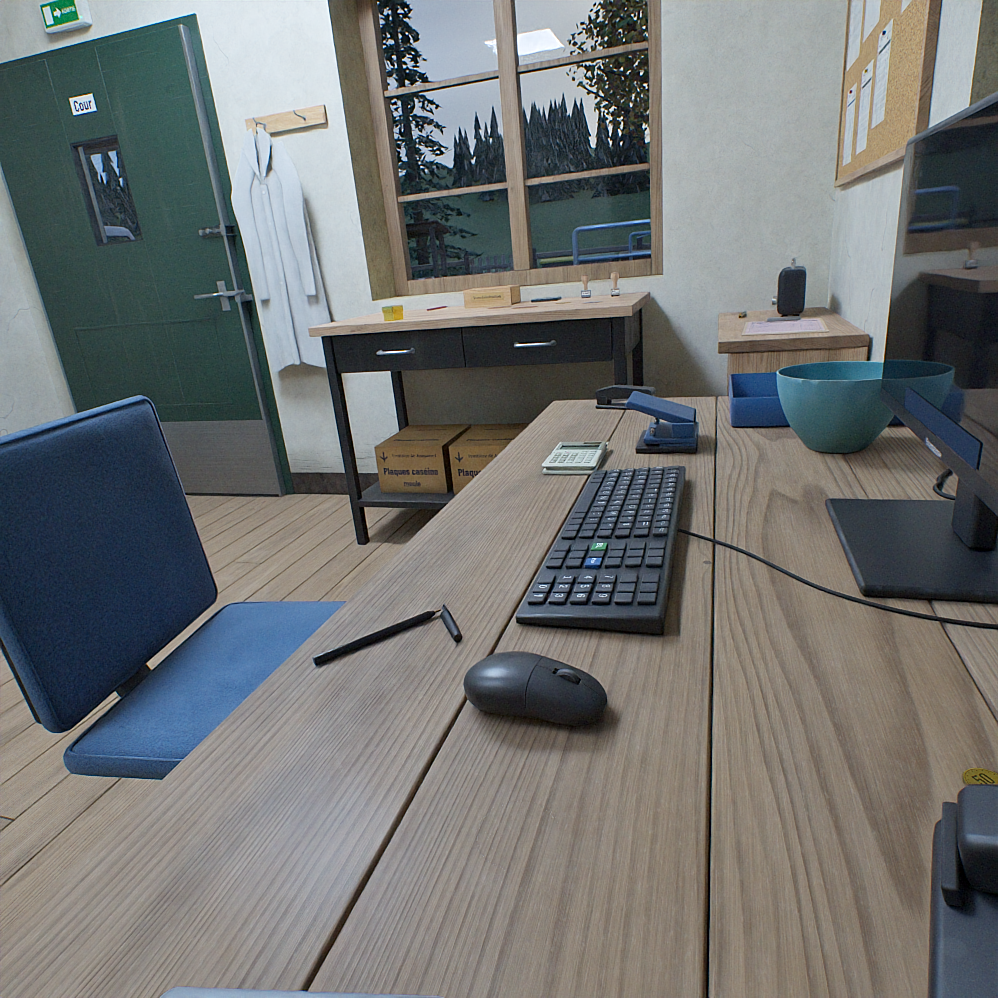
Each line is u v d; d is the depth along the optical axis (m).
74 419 1.052
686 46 2.346
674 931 0.334
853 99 1.983
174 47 2.839
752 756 0.442
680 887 0.356
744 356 1.861
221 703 1.031
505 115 2.832
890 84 1.553
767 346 1.825
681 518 0.836
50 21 2.979
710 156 2.440
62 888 0.392
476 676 0.500
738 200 2.462
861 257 1.910
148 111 2.975
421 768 0.459
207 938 0.353
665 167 2.496
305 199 2.961
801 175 2.377
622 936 0.334
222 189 3.045
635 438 1.209
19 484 0.935
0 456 0.916
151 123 2.991
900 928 0.325
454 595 0.696
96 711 1.830
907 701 0.478
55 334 3.581
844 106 2.130
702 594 0.651
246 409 3.378
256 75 2.834
